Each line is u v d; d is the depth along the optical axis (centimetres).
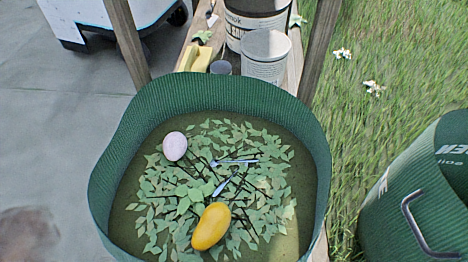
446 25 168.1
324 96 125.6
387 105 124.2
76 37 137.5
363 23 169.0
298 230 55.8
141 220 57.2
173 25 169.6
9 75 140.8
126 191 62.0
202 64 106.6
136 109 63.5
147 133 71.9
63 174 102.6
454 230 47.2
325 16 61.1
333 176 100.8
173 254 53.0
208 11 136.9
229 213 53.2
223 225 51.5
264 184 62.5
